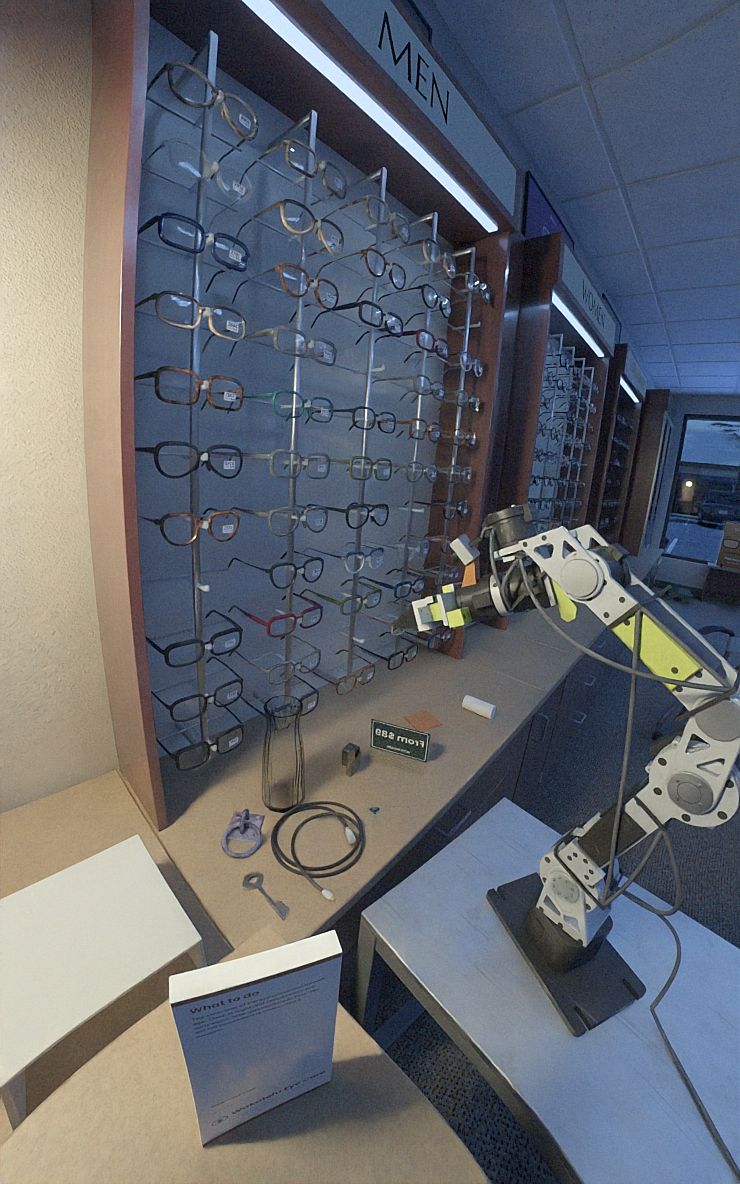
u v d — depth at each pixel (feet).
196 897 1.699
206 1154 0.672
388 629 4.261
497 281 3.532
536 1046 1.225
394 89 2.032
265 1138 0.698
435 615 1.700
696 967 1.456
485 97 3.815
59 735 2.172
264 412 2.657
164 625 2.444
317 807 2.291
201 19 1.621
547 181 5.094
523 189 4.766
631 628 1.259
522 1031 1.275
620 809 1.288
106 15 1.366
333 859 1.973
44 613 2.020
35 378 1.781
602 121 3.906
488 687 3.819
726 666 1.188
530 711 3.446
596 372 6.794
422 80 2.165
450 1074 2.477
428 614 1.684
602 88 3.489
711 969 1.443
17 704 1.982
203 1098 0.635
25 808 2.005
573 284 4.606
